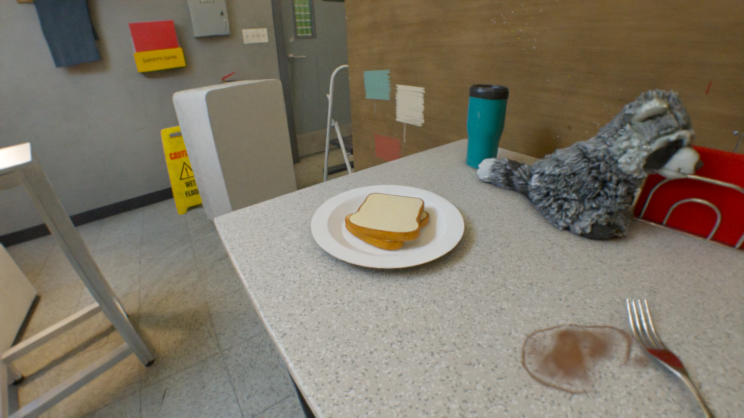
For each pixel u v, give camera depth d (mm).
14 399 786
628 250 339
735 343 206
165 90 1953
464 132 863
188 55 1958
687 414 166
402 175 595
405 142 1101
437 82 886
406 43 934
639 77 468
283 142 1813
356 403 203
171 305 1214
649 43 438
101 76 1683
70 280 1352
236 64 2186
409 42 922
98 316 1139
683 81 415
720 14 350
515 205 465
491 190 518
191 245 1644
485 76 744
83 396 819
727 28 349
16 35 1349
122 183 1986
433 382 215
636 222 396
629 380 195
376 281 326
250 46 2195
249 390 876
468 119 589
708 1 357
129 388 858
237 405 829
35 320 1100
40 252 1586
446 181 561
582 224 364
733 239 318
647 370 200
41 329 1058
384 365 232
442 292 305
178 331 1086
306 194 535
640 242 351
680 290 269
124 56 1722
